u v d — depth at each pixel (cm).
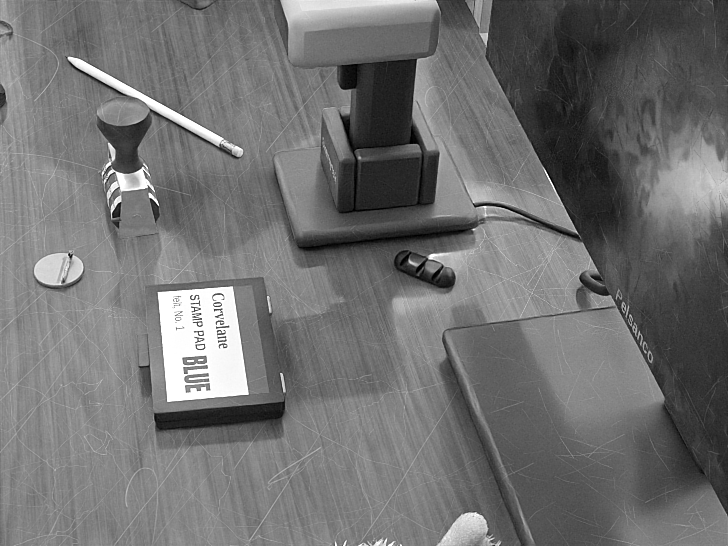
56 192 99.4
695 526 77.4
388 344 89.3
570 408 83.4
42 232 96.0
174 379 83.9
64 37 114.4
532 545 76.0
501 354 86.4
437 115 108.5
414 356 88.6
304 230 94.9
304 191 98.1
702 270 65.6
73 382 85.7
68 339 88.4
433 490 80.6
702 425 67.7
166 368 84.6
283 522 78.4
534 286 94.1
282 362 87.7
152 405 84.5
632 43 70.2
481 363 85.8
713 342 65.4
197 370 84.6
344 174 94.1
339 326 90.4
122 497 79.2
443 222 96.6
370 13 86.5
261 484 80.3
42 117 106.0
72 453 81.5
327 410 84.8
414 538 77.9
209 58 113.0
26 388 85.1
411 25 87.3
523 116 87.6
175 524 77.9
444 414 85.0
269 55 113.7
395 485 80.7
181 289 89.9
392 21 86.9
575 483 79.2
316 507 79.3
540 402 83.7
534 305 92.7
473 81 112.2
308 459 81.9
